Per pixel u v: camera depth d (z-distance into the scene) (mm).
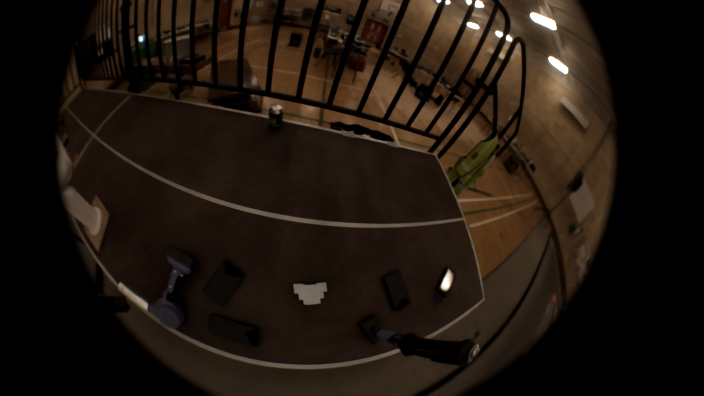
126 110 419
